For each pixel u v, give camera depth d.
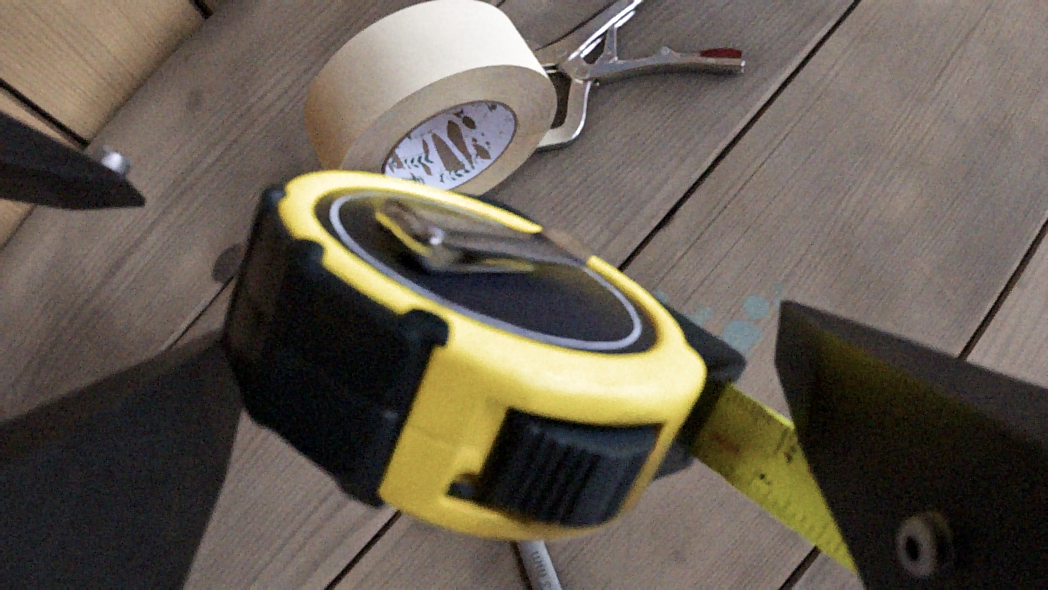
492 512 0.082
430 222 0.090
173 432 0.086
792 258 0.438
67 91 0.499
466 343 0.076
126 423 0.077
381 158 0.388
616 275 0.122
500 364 0.076
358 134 0.362
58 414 0.072
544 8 0.507
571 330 0.093
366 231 0.096
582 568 0.411
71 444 0.068
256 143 0.512
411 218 0.090
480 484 0.082
